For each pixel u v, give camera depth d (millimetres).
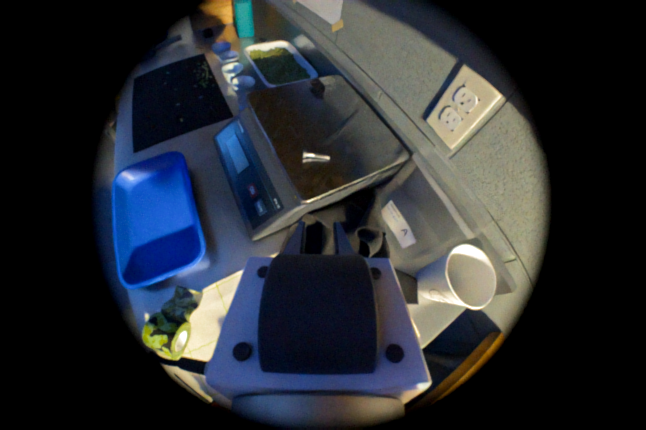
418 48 303
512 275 297
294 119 367
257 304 77
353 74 473
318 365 55
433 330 327
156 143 422
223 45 596
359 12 369
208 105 491
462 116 286
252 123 385
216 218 368
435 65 292
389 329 69
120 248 294
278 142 338
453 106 292
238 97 469
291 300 60
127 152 404
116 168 383
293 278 65
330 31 474
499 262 303
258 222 337
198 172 405
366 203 388
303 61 583
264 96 386
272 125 354
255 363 59
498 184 278
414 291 348
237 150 383
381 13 328
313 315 57
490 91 234
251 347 63
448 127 313
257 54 587
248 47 585
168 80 522
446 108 302
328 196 319
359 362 55
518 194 254
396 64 356
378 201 364
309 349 55
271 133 345
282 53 608
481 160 290
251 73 572
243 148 380
